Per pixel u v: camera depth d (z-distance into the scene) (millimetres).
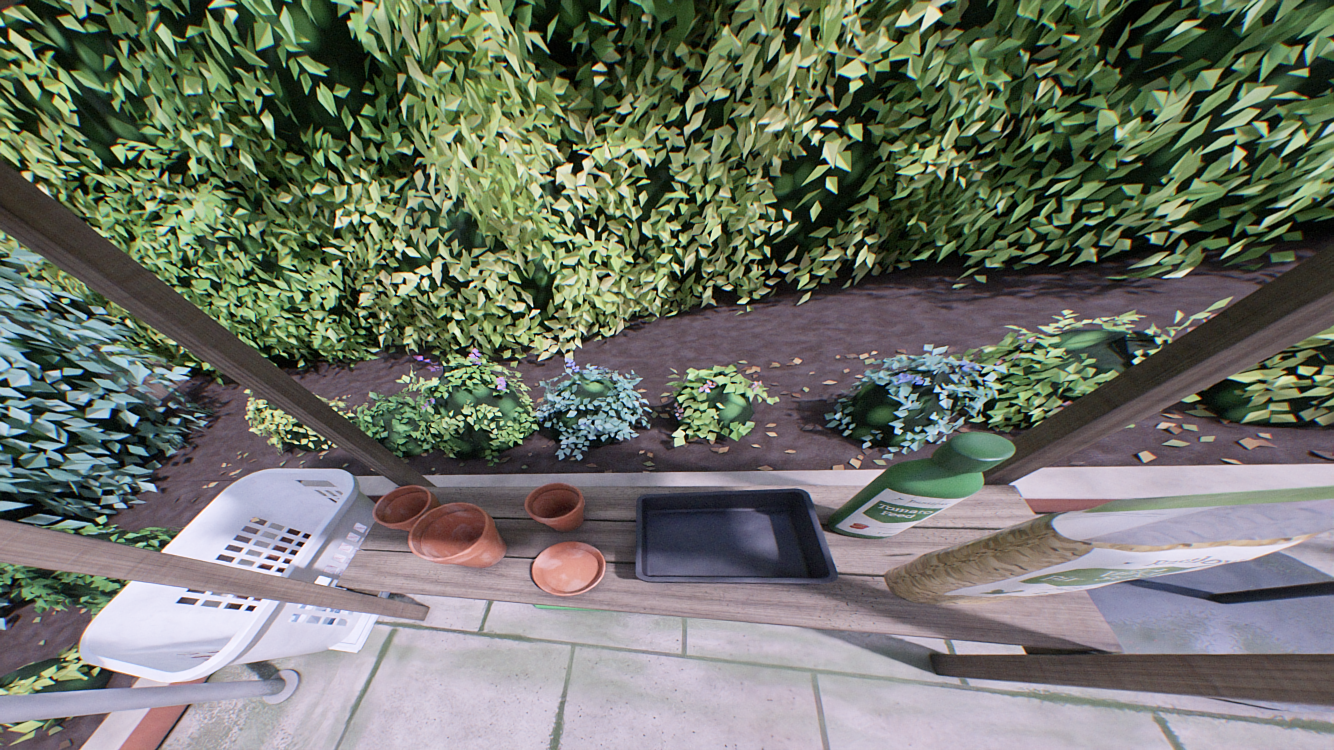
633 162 957
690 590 484
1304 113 649
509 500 649
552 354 1252
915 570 379
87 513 1164
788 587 461
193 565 397
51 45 862
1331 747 439
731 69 781
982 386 744
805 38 663
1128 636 520
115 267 331
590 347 1258
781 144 780
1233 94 681
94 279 332
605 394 849
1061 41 622
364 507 769
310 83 732
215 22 658
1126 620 529
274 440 1114
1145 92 694
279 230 1054
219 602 844
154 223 1115
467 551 461
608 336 1277
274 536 947
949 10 673
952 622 403
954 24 677
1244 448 625
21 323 1369
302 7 701
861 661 586
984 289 1027
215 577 417
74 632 911
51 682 728
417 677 715
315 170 937
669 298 1219
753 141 842
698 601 473
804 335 1061
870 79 751
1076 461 670
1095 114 736
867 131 825
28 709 442
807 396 908
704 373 785
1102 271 974
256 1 634
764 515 526
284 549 951
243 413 1481
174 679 523
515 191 843
